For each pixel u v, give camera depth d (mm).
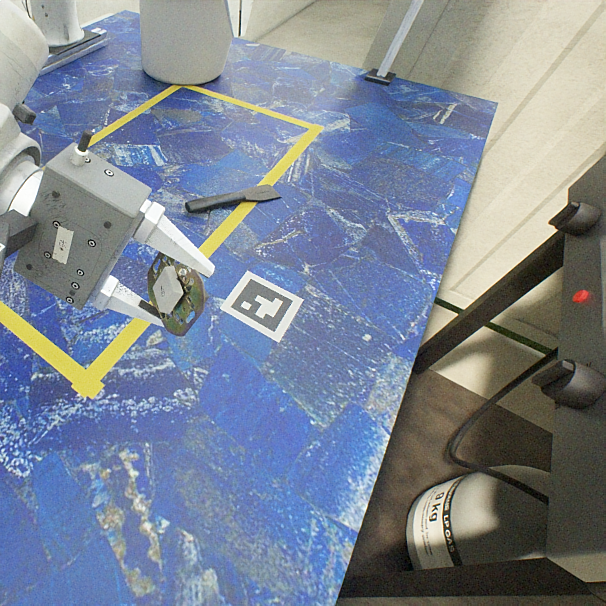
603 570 327
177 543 370
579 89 906
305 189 722
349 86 997
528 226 1120
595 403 401
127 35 1252
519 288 828
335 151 803
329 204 693
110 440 433
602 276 496
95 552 367
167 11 876
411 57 1053
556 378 427
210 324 531
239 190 722
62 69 1085
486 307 894
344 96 962
